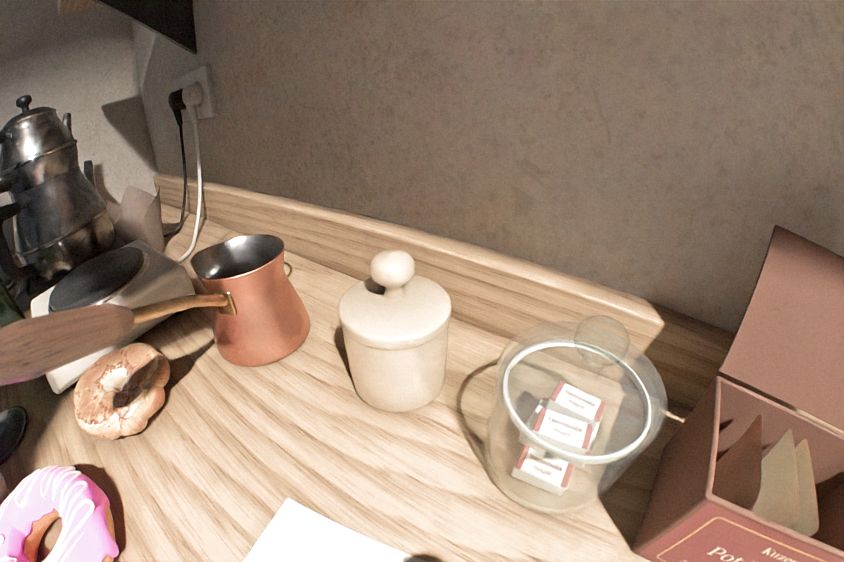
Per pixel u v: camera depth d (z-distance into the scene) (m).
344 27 0.245
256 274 0.223
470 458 0.193
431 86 0.236
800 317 0.111
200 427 0.205
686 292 0.199
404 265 0.186
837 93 0.080
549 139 0.210
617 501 0.161
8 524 0.089
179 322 0.300
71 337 0.100
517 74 0.197
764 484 0.111
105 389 0.196
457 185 0.270
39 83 0.358
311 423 0.214
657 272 0.207
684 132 0.155
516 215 0.254
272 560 0.140
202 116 0.426
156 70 0.475
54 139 0.287
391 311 0.194
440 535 0.156
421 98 0.247
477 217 0.275
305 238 0.383
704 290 0.190
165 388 0.231
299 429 0.210
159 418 0.208
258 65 0.324
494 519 0.161
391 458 0.195
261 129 0.376
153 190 0.685
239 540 0.147
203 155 0.497
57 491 0.117
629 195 0.196
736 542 0.089
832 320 0.098
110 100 0.509
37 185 0.291
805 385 0.111
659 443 0.188
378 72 0.254
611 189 0.202
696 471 0.115
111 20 0.419
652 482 0.167
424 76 0.235
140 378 0.202
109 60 0.464
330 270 0.373
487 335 0.284
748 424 0.136
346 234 0.337
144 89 0.543
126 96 0.536
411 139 0.272
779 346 0.120
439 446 0.201
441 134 0.254
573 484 0.174
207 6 0.318
